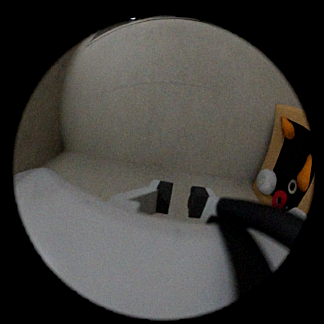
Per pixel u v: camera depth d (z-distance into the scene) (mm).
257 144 321
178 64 231
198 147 410
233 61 139
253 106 239
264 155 331
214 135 367
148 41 148
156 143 439
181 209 278
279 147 174
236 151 374
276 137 186
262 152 329
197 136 387
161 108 354
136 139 446
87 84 294
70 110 392
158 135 418
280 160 172
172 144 428
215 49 126
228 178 439
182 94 308
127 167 461
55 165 397
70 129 478
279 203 145
